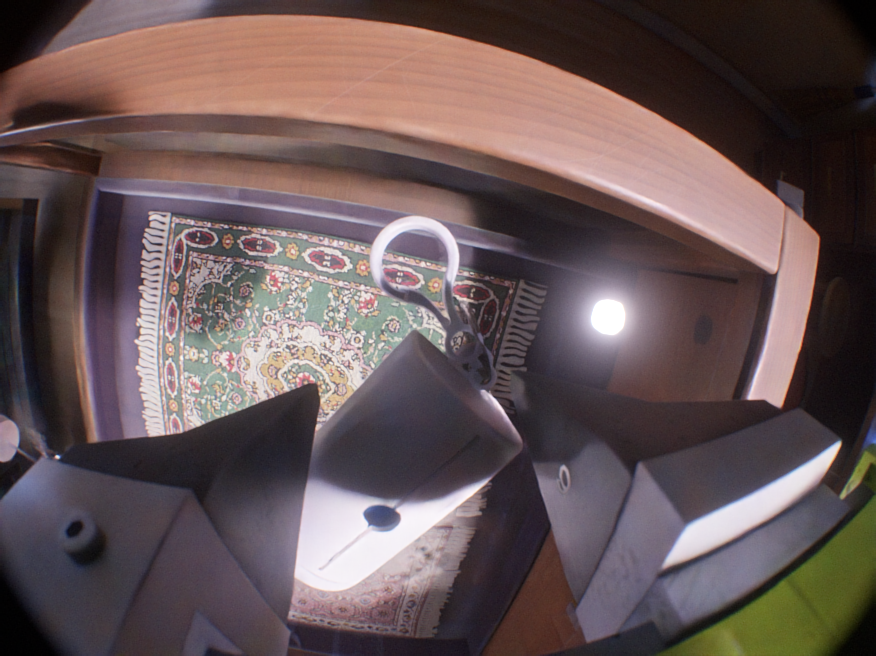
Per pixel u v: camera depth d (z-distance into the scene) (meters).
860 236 0.565
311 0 0.767
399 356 0.088
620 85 0.947
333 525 0.077
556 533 0.063
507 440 0.077
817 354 1.018
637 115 0.102
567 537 0.058
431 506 0.079
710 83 0.975
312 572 0.078
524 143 0.100
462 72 0.093
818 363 1.005
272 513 0.054
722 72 0.937
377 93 0.092
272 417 0.064
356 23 0.085
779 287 0.127
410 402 0.077
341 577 0.081
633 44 0.916
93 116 0.075
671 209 0.111
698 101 0.987
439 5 0.827
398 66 0.090
